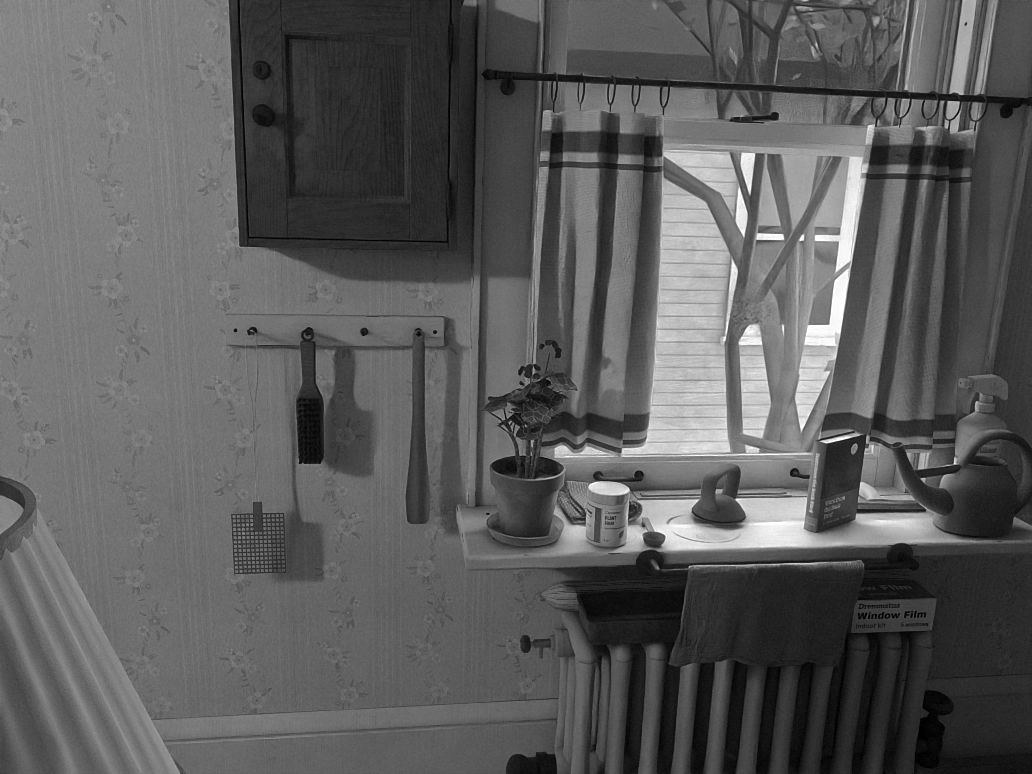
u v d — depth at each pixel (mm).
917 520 1567
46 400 1441
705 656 1394
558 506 1581
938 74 1604
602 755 1571
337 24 1260
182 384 1465
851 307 1573
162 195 1389
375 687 1652
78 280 1403
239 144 1281
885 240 1525
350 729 1644
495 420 1535
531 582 1643
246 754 1627
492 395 1523
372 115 1298
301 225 1321
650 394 1561
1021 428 1708
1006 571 1785
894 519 1569
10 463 1458
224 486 1518
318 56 1271
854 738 1557
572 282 1487
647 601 1538
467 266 1483
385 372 1508
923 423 1583
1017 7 1485
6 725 334
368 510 1564
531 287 1482
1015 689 1838
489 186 1436
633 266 1448
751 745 1526
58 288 1401
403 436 1540
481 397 1522
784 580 1384
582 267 1460
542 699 1705
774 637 1402
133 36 1328
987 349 1631
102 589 1532
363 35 1269
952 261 1563
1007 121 1531
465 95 1415
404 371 1512
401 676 1654
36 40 1312
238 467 1513
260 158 1290
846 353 1587
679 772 1521
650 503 1611
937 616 1789
